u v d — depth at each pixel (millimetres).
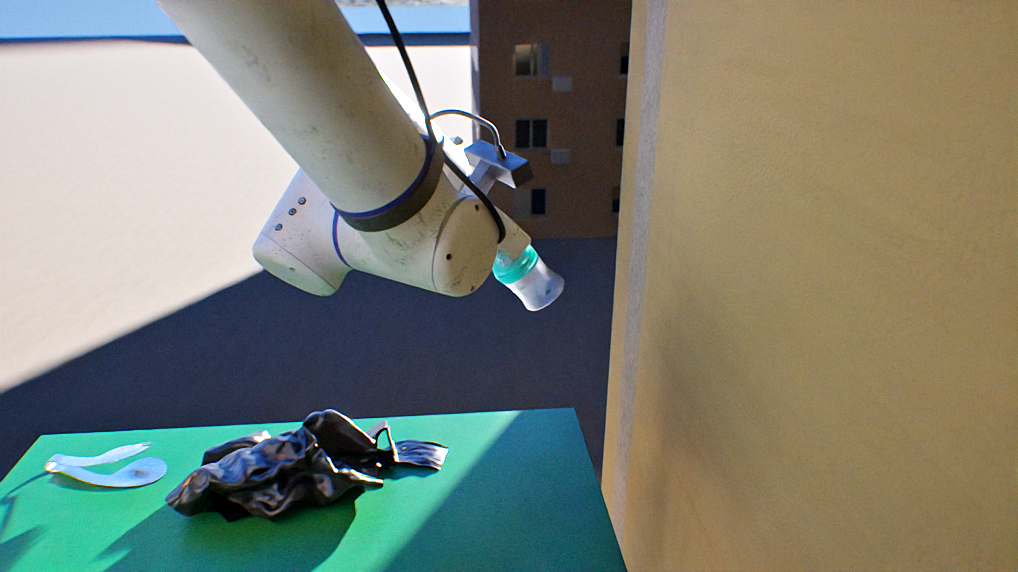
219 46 449
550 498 864
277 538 802
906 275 477
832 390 578
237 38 444
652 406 1123
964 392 425
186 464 925
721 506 836
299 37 460
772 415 691
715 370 842
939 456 450
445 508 848
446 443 968
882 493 513
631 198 1211
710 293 850
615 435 1400
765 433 709
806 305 617
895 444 495
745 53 724
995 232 396
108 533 809
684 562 985
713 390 851
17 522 824
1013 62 379
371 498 865
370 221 597
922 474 467
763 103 687
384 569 760
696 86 872
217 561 770
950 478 440
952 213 430
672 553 1040
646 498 1178
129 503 856
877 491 519
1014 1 376
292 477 838
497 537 804
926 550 465
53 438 977
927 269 456
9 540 797
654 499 1129
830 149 568
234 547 789
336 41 485
